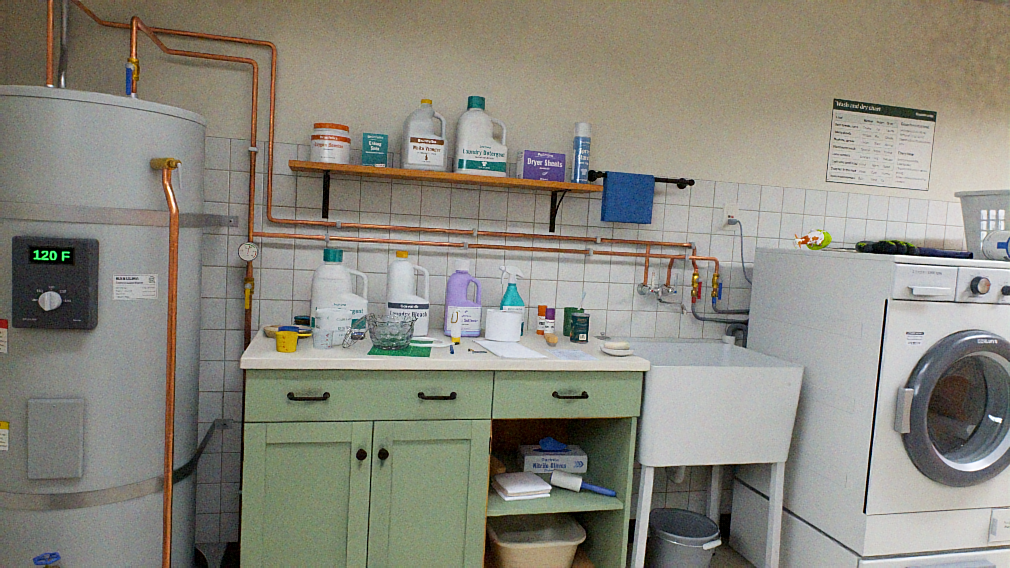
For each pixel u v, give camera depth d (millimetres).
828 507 2271
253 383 1812
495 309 2570
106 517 1712
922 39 2954
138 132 1677
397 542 1963
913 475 2140
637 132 2652
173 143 1762
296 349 1935
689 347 2661
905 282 2058
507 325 2267
